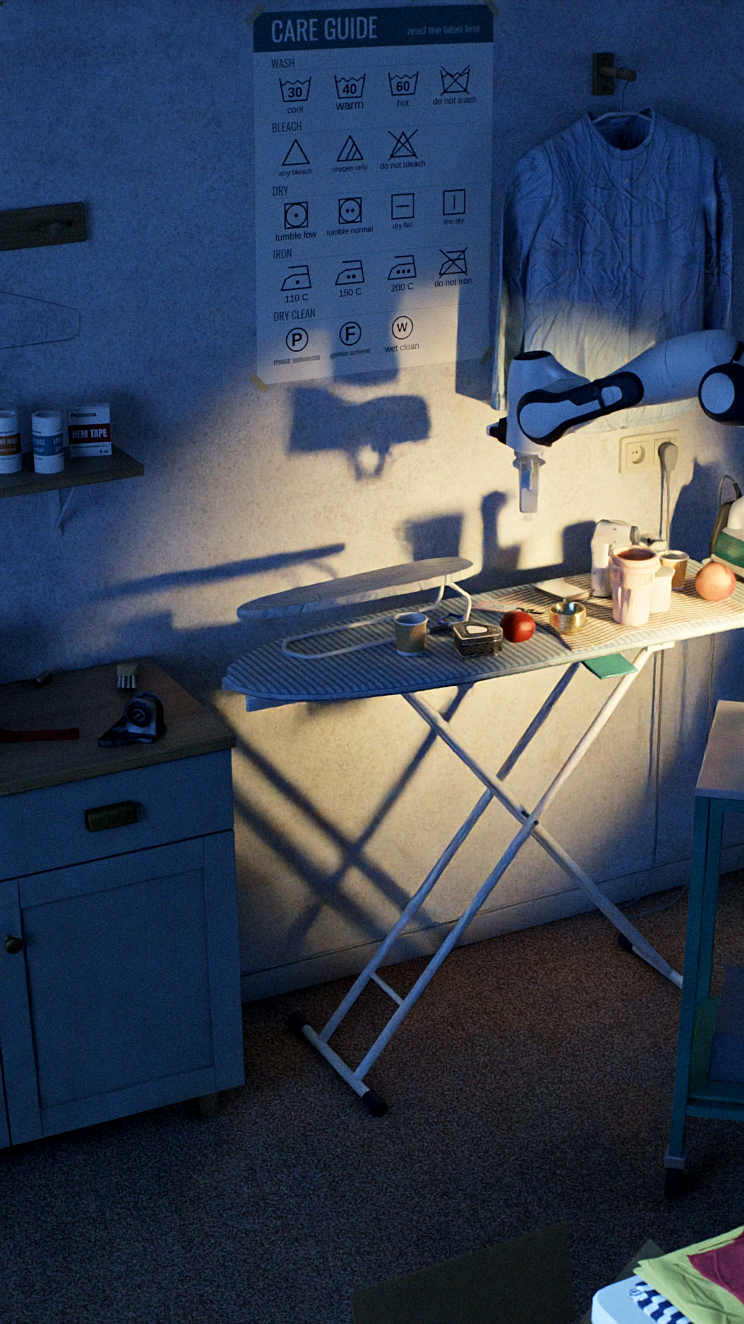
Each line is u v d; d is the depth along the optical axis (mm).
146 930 3717
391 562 4183
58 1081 3742
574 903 4703
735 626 3985
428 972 4055
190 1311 3445
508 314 4067
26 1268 3547
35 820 3530
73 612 3900
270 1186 3780
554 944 4598
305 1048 4217
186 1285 3510
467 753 3971
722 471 4490
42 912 3606
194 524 3953
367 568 4162
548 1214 3691
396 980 4463
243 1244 3619
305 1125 3963
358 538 4129
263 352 3893
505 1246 2939
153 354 3794
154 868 3672
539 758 4527
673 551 4146
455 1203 3727
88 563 3879
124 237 3687
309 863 4344
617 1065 4143
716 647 4652
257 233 3801
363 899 4441
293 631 4134
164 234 3720
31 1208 3711
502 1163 3840
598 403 3608
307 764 4257
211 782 3665
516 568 4327
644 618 3941
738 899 4773
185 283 3773
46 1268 3549
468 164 3949
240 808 4220
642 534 4209
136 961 3730
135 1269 3550
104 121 3592
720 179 4116
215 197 3740
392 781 4369
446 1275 2901
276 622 4109
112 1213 3701
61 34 3499
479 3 3840
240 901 4298
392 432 4081
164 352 3802
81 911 3641
